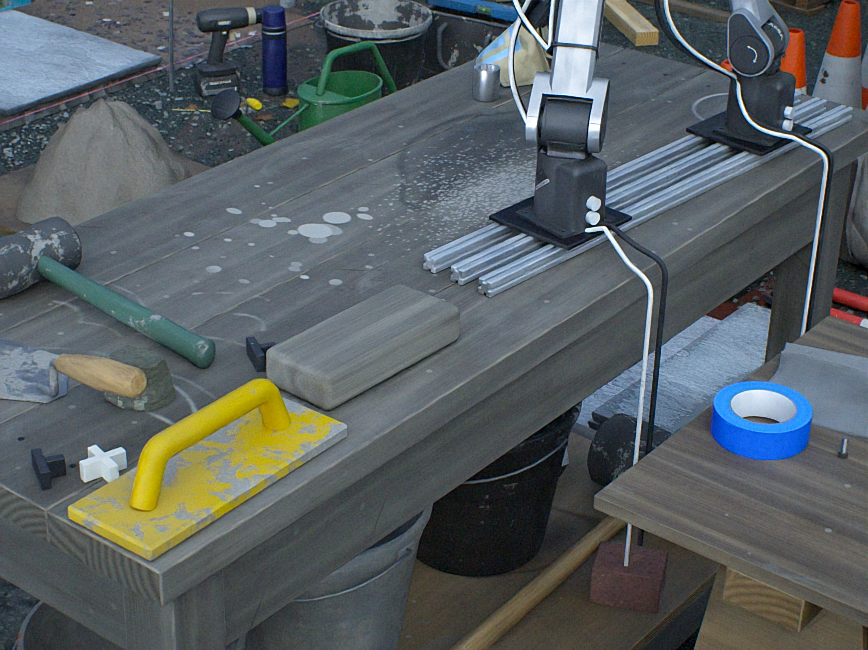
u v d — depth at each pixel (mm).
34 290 2041
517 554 2699
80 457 1724
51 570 1768
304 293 2049
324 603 2331
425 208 2272
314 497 1715
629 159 2434
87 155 3985
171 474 1671
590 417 3392
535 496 2644
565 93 2119
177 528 1592
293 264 2118
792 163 2434
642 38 5549
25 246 2007
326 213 2252
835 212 2633
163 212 2243
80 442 1748
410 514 1945
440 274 2101
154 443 1608
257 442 1726
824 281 2685
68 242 2043
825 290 2700
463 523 2636
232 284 2066
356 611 2357
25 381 1848
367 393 1847
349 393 1821
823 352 2286
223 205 2266
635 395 3340
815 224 2612
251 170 2370
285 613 2350
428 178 2360
